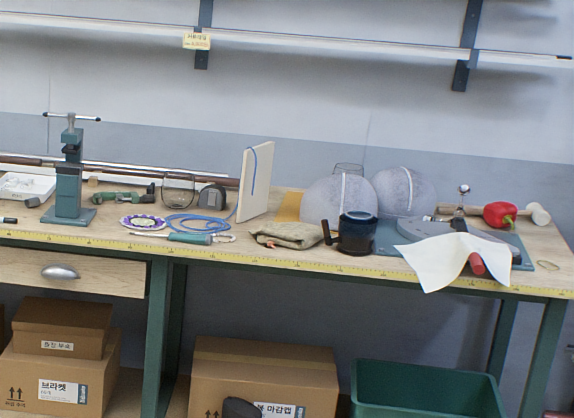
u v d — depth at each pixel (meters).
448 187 3.034
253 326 3.310
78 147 2.651
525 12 2.813
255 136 3.068
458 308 3.174
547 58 2.721
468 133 2.964
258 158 2.735
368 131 3.010
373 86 2.956
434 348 3.239
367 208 2.711
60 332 2.995
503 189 3.010
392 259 2.569
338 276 2.589
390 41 2.900
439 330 3.213
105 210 2.799
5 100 3.151
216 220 2.747
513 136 2.947
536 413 2.638
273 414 2.948
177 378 3.319
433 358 3.252
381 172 2.852
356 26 2.899
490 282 2.481
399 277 2.513
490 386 2.990
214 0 2.935
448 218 2.895
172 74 3.036
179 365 3.409
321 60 2.951
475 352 3.222
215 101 3.047
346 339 3.275
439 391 3.076
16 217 2.707
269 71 2.987
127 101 3.090
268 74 2.991
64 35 3.044
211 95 3.042
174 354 3.283
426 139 2.990
